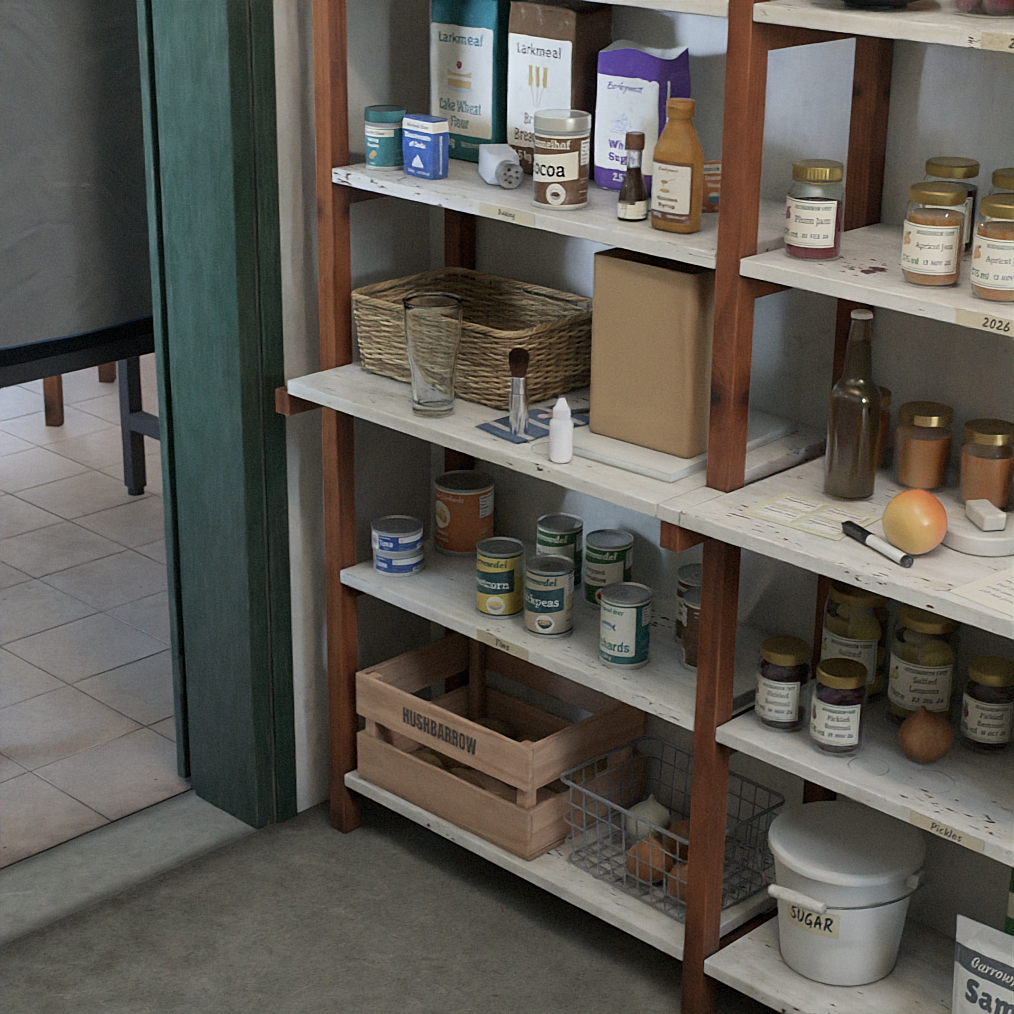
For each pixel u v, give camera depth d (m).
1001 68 2.627
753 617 3.167
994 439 2.612
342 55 3.077
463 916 3.290
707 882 2.920
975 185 2.621
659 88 2.874
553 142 2.821
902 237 2.716
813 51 2.827
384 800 3.423
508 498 3.501
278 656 3.454
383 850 3.484
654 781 3.417
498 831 3.247
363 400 3.069
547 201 2.853
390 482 3.563
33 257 3.557
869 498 2.692
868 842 2.905
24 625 4.351
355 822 3.542
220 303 3.237
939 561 2.486
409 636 3.701
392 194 3.033
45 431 5.573
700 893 2.934
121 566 4.668
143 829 3.543
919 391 2.842
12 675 4.119
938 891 3.040
